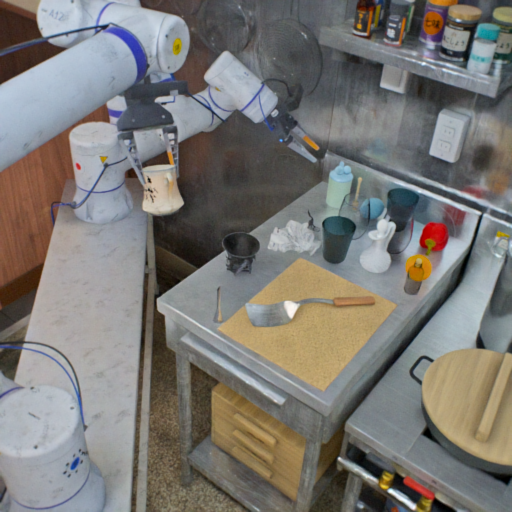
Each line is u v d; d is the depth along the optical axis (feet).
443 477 4.404
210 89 5.754
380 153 6.094
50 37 3.191
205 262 8.728
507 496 4.313
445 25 4.618
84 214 6.746
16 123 2.779
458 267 5.873
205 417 7.314
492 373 4.729
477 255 5.834
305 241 5.596
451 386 4.610
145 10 3.623
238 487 6.025
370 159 6.200
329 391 4.372
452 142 5.433
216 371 5.039
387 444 4.595
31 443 3.556
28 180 7.340
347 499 5.405
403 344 5.374
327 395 4.343
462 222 5.737
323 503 6.540
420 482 4.573
